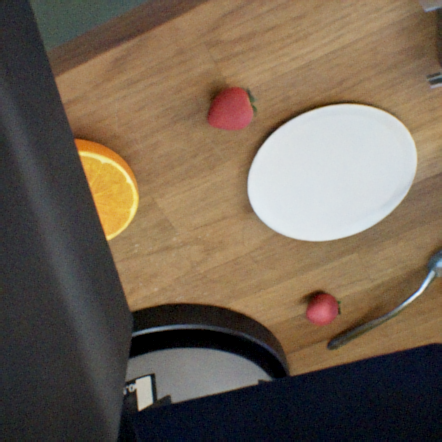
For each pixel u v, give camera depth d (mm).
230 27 419
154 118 452
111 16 498
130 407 516
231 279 549
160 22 416
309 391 54
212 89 443
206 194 494
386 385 53
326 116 457
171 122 455
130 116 449
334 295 573
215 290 554
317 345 610
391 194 505
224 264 538
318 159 478
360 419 50
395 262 558
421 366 54
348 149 476
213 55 429
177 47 423
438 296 589
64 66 431
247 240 526
